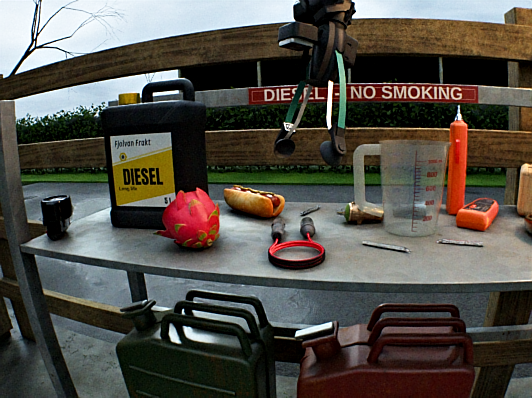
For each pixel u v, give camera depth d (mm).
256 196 698
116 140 623
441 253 479
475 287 382
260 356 665
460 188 646
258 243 561
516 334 731
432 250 493
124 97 647
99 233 623
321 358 649
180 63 888
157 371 687
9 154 527
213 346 659
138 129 612
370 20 763
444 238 538
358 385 580
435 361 565
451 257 461
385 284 407
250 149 891
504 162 751
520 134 728
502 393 894
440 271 422
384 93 708
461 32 717
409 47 755
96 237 600
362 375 574
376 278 419
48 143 1046
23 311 1329
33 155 1074
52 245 552
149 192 632
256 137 881
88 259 508
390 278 416
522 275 378
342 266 461
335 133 501
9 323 1360
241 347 636
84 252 524
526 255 435
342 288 421
